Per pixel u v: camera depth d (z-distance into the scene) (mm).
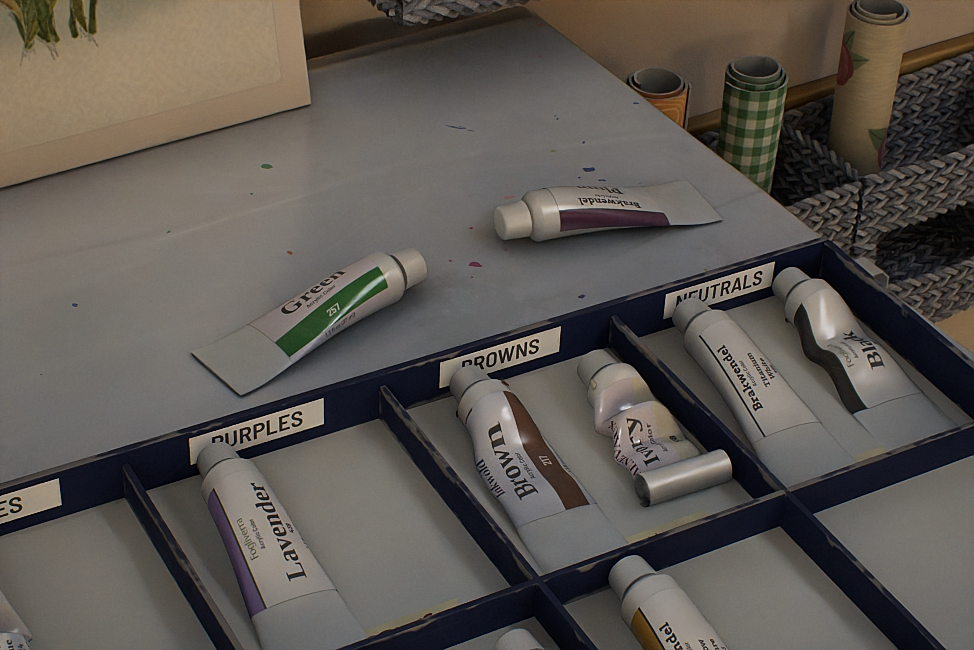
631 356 907
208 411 884
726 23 1364
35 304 942
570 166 1056
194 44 1043
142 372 904
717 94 1396
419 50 1146
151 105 1042
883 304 929
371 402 871
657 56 1345
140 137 1045
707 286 935
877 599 782
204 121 1061
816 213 1345
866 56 1344
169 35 1034
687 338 908
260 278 965
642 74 1280
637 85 1265
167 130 1052
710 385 905
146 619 777
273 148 1057
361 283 927
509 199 1027
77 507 822
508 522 828
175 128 1054
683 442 858
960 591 806
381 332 934
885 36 1333
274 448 858
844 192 1345
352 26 1197
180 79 1046
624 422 857
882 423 886
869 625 789
